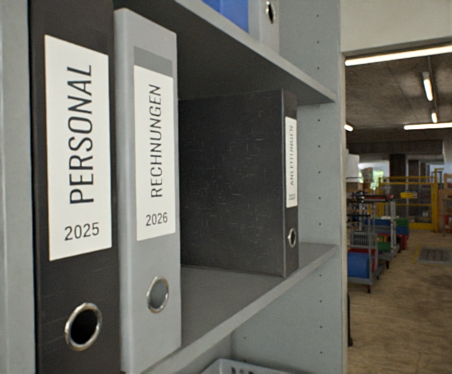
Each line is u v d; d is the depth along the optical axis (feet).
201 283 2.146
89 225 1.013
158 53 1.260
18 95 0.803
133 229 1.157
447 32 6.391
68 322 0.956
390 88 15.560
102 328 1.051
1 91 0.774
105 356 1.060
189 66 2.094
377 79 14.031
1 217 0.781
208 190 2.450
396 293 14.919
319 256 2.801
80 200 0.989
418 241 26.052
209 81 2.436
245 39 1.759
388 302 13.898
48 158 0.911
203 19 1.464
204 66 2.098
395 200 19.727
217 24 1.544
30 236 0.825
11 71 0.790
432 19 6.484
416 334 11.128
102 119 1.051
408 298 14.309
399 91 16.158
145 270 1.202
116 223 1.095
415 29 6.602
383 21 6.826
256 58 1.966
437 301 13.936
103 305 1.054
